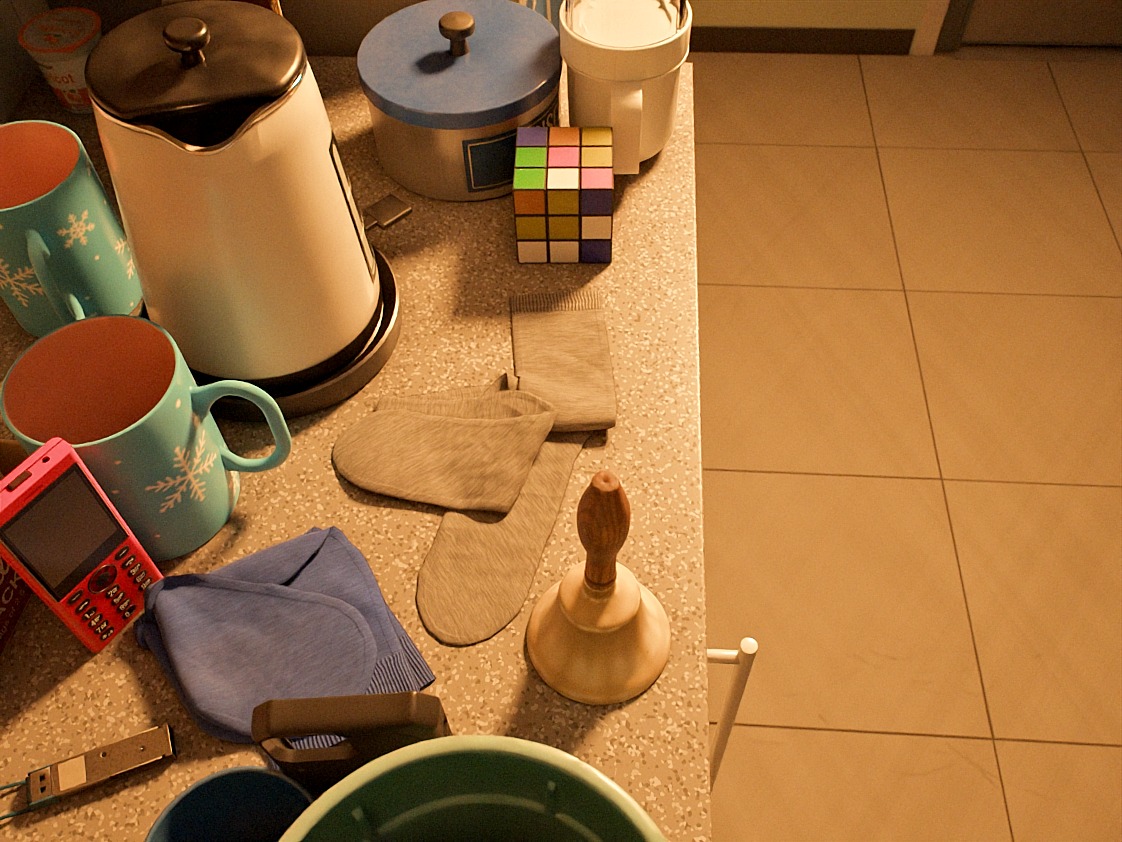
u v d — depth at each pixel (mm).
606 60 734
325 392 666
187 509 589
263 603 579
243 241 572
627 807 364
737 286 2008
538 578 599
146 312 702
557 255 754
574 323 720
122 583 567
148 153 533
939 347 1899
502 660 568
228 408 659
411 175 796
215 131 665
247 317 612
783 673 1514
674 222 786
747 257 2058
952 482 1714
